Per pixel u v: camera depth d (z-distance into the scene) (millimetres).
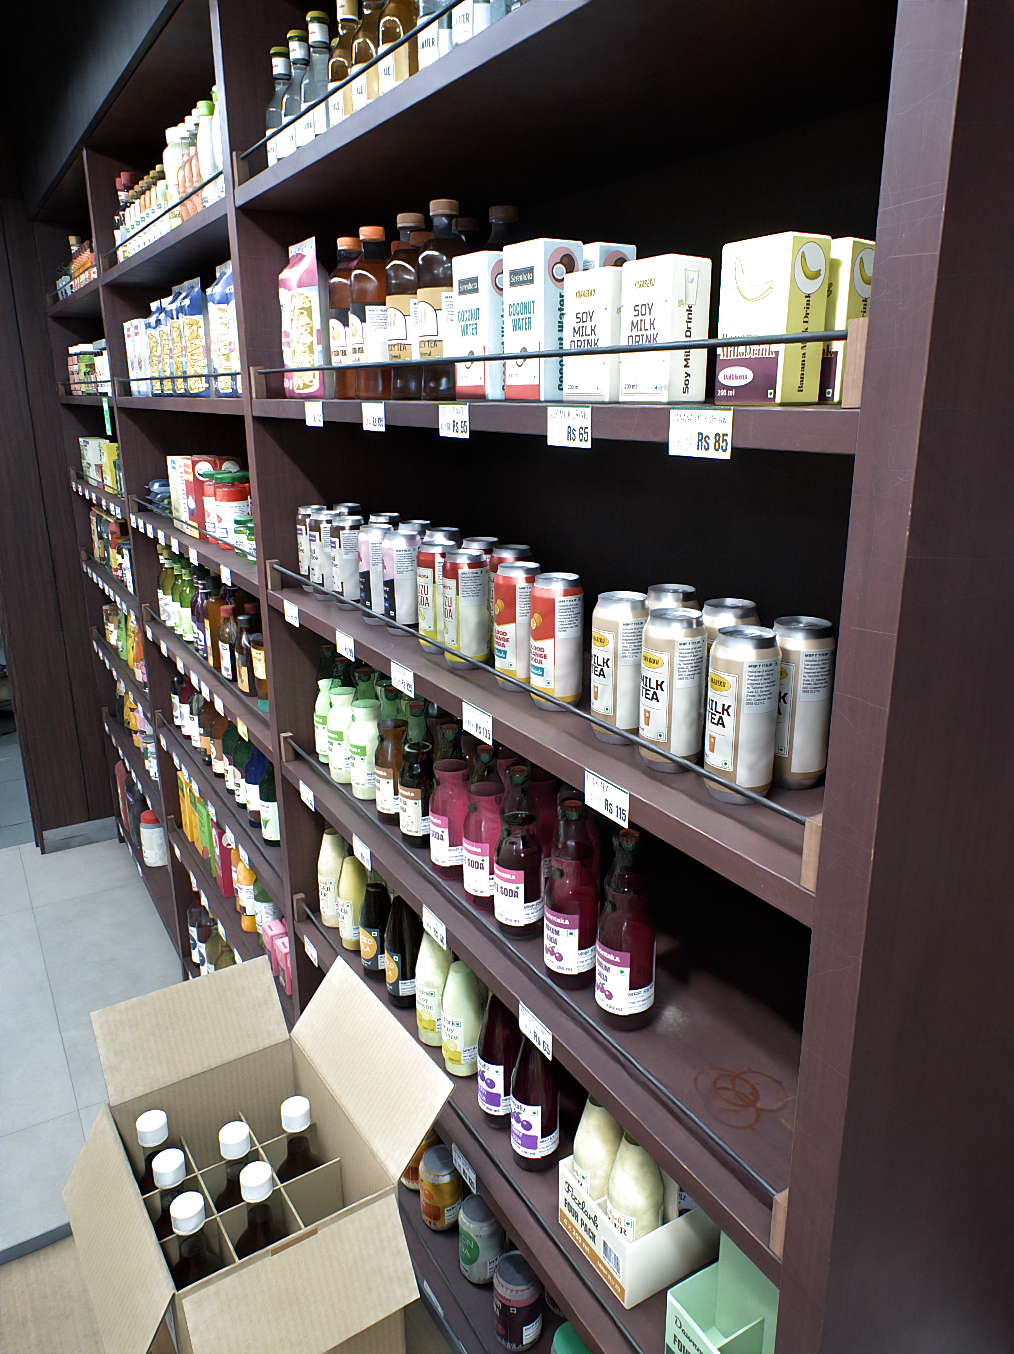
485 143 1057
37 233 3351
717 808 745
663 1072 899
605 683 863
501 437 1607
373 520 1426
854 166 949
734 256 645
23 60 2850
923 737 566
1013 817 639
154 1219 1109
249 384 1490
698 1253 1047
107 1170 1058
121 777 3779
